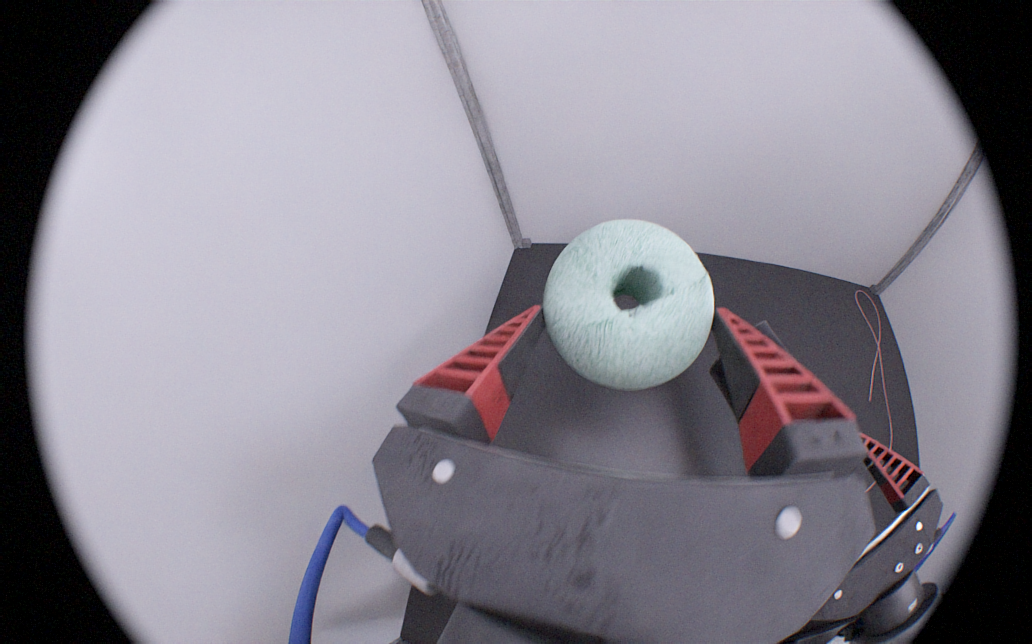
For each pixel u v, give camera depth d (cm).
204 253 8.1
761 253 39.5
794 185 24.7
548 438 36.7
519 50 22.7
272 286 13.4
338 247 18.5
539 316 14.4
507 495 5.1
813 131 15.9
